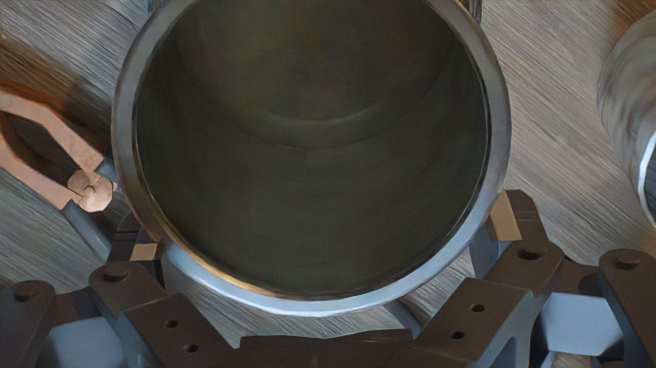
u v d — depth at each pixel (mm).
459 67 285
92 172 331
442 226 226
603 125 319
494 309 178
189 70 320
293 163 313
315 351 181
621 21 325
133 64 204
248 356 166
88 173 331
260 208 270
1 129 327
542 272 197
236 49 317
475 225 218
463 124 254
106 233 341
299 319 366
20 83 333
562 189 347
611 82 304
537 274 197
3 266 359
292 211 274
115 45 328
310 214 273
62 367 204
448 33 315
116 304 196
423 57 318
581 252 356
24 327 190
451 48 313
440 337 172
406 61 319
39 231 353
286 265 240
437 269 222
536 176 345
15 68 331
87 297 209
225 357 170
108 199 335
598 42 327
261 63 319
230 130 318
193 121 292
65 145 327
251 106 324
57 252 357
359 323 367
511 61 330
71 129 325
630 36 301
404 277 222
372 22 314
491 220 219
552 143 341
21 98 321
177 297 188
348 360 178
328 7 312
